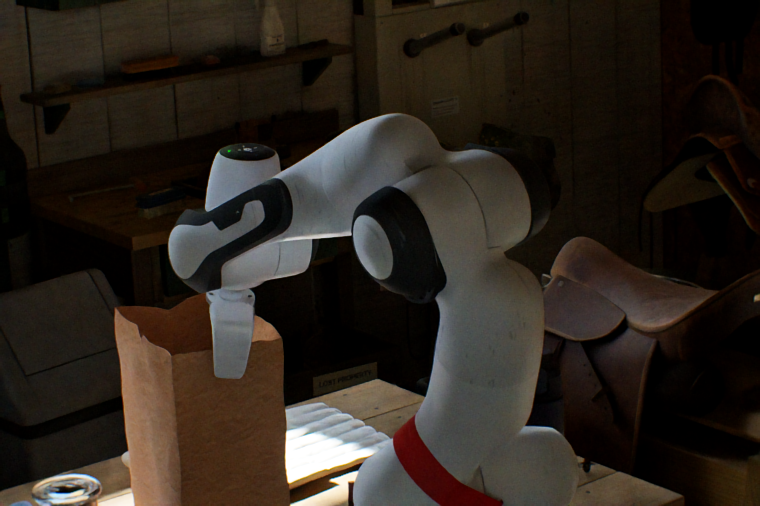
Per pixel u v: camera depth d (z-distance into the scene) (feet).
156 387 7.928
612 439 9.801
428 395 6.330
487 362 6.035
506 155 6.170
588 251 10.524
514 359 6.043
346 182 6.318
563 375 10.089
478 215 5.996
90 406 12.203
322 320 16.958
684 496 9.716
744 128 15.916
